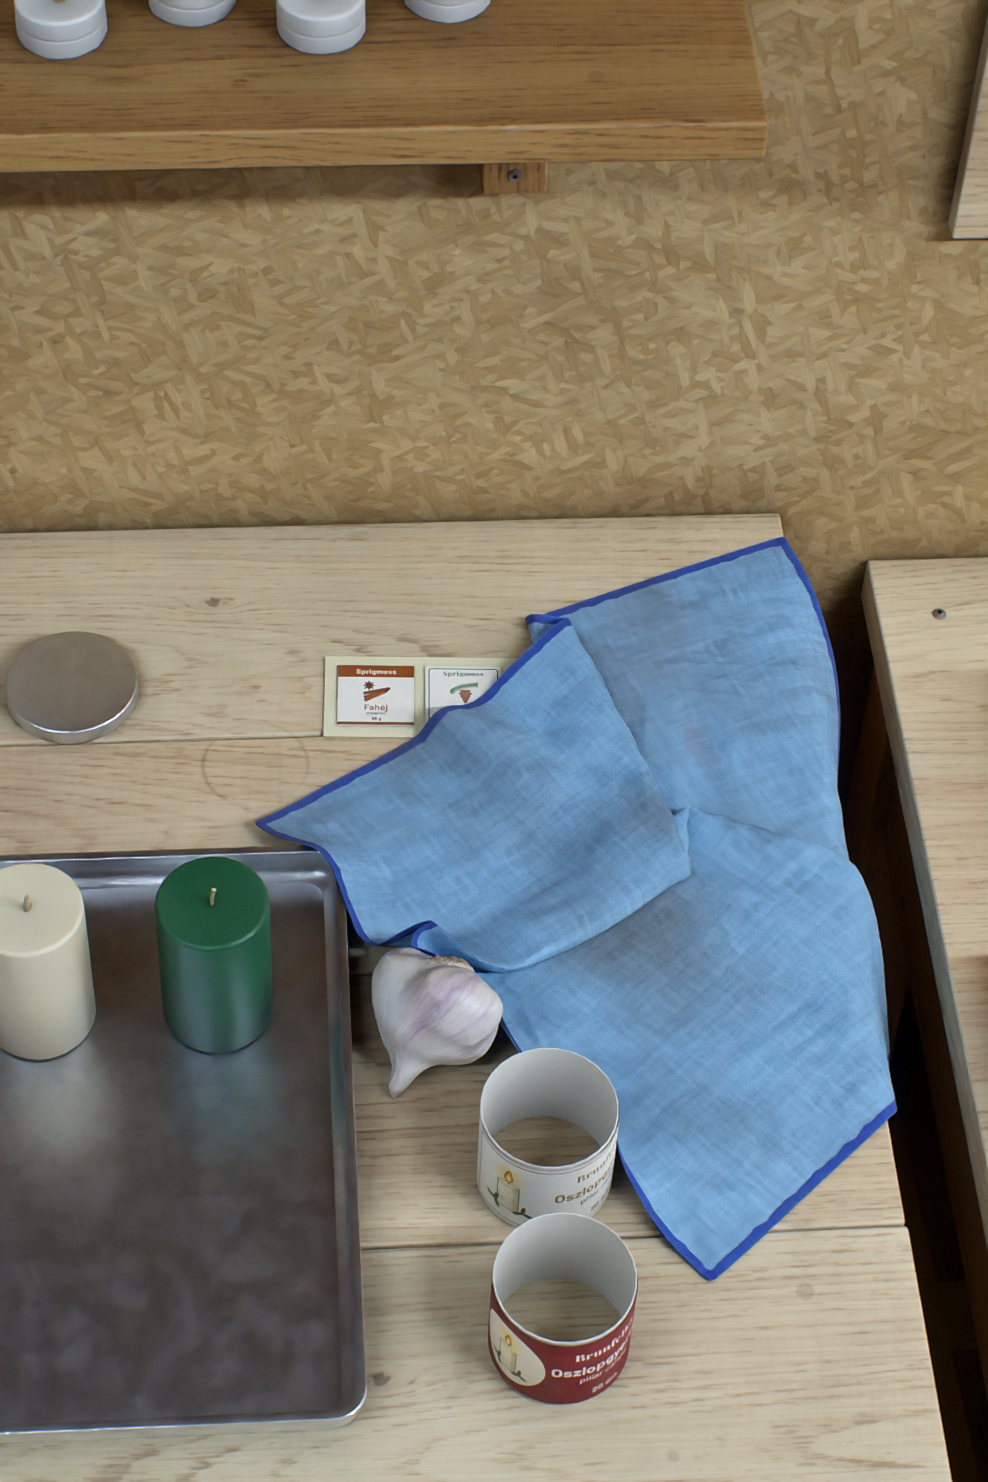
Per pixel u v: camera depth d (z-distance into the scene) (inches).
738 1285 52.25
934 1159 75.40
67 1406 50.18
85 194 56.64
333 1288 51.78
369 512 63.71
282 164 47.86
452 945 55.18
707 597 62.63
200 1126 53.81
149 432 61.50
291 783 59.14
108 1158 53.32
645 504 64.08
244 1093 54.28
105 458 61.98
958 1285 73.02
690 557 63.42
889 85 55.91
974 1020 57.92
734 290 59.58
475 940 56.55
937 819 61.09
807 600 62.84
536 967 56.40
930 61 55.54
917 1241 74.95
